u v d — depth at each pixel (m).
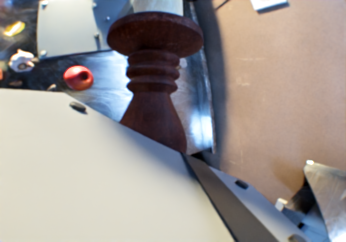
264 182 0.427
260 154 0.423
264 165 0.417
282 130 0.348
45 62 0.297
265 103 0.370
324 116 0.250
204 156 0.670
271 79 0.334
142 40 0.094
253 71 0.368
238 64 0.397
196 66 0.486
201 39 0.101
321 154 0.267
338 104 0.218
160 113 0.095
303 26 0.216
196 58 0.472
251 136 0.437
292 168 0.339
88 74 0.314
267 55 0.318
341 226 0.109
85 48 0.328
